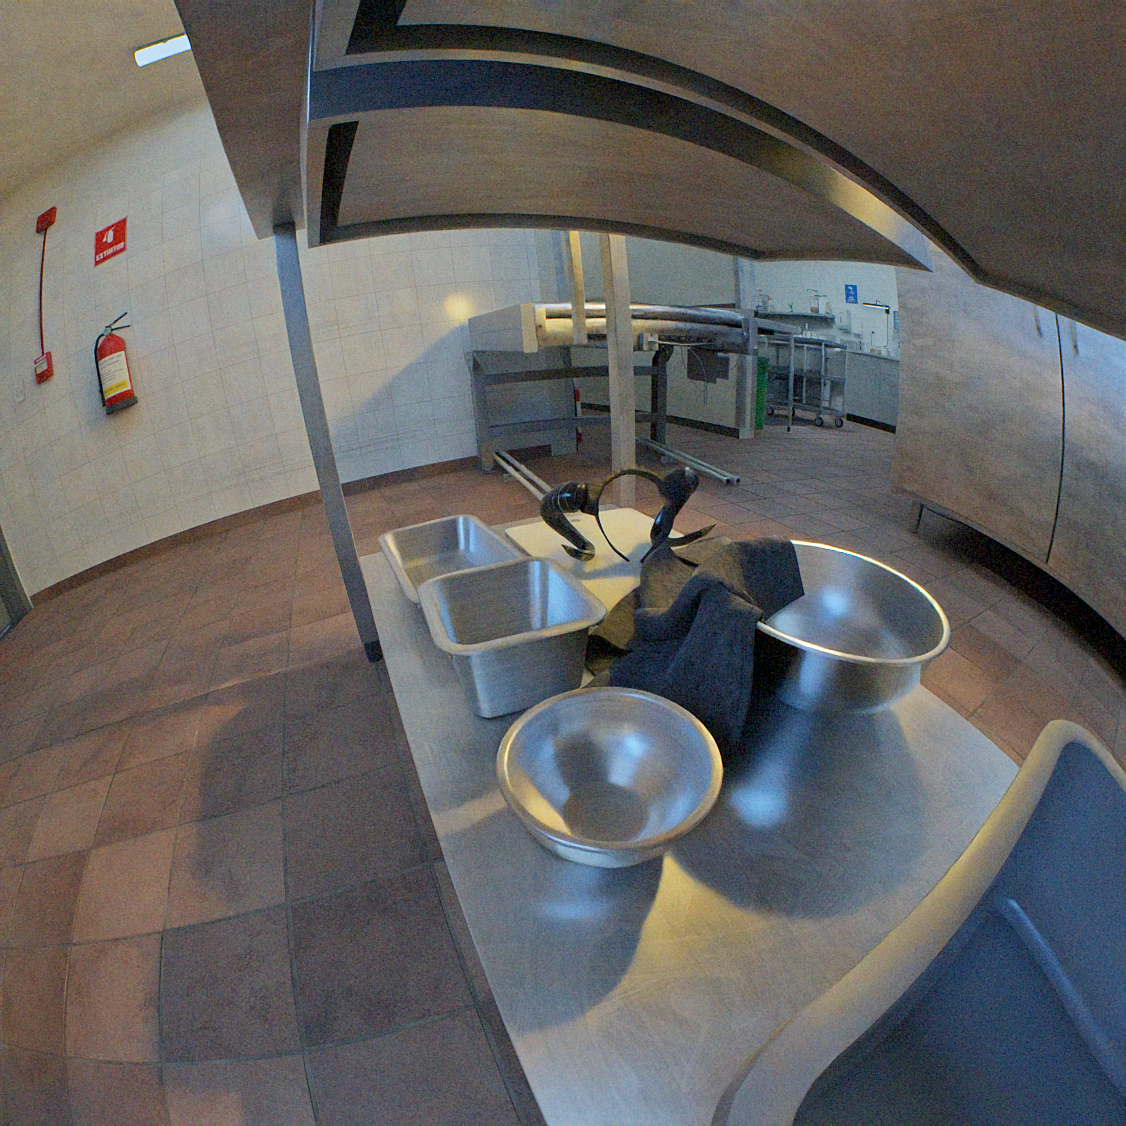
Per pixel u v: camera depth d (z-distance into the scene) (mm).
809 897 288
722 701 399
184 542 2147
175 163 967
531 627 592
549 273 2027
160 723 911
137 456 1835
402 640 633
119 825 676
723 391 2888
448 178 256
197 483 2035
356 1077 383
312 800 710
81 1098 274
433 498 2059
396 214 326
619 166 236
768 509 1626
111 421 1682
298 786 736
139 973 460
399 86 109
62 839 644
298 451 2150
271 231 528
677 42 50
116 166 751
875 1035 189
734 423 2919
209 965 483
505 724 480
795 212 262
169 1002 433
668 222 382
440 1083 379
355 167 203
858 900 276
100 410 1625
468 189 286
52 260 955
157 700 986
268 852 631
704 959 270
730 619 391
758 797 369
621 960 279
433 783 425
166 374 1690
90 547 1943
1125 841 99
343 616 1206
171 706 959
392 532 809
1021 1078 87
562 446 2601
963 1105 108
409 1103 361
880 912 262
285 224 511
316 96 99
